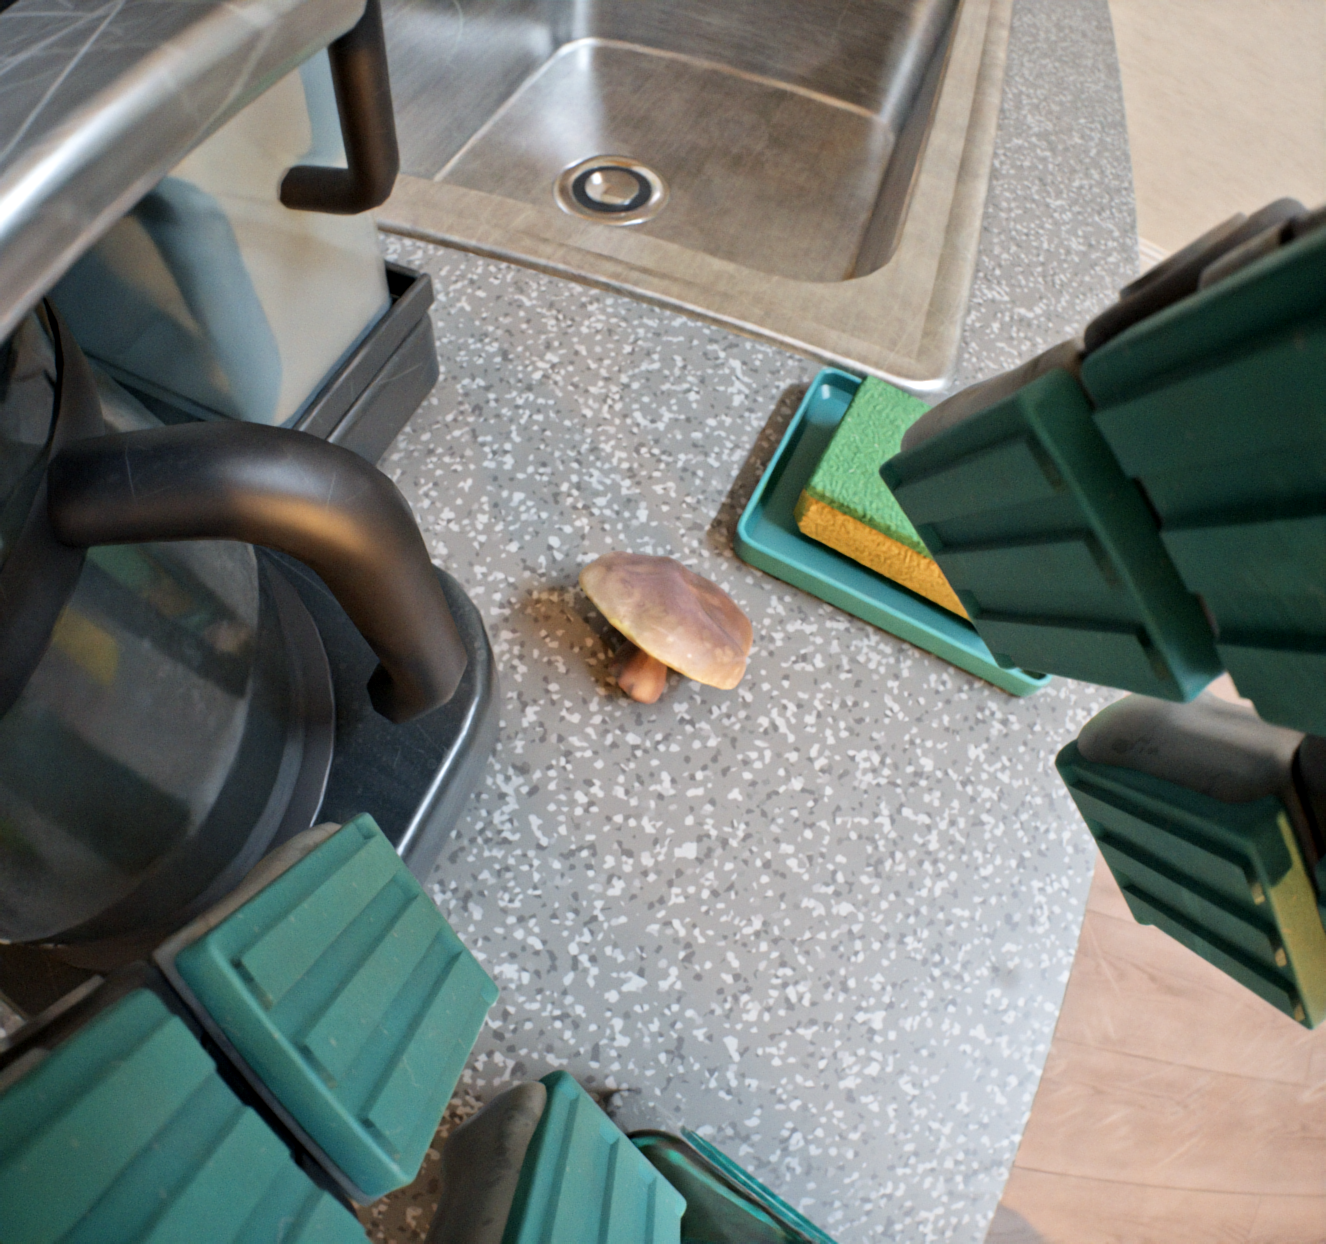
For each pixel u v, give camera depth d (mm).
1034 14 526
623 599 235
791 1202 208
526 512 295
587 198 624
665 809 256
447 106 594
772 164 663
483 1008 65
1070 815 264
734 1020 231
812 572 278
